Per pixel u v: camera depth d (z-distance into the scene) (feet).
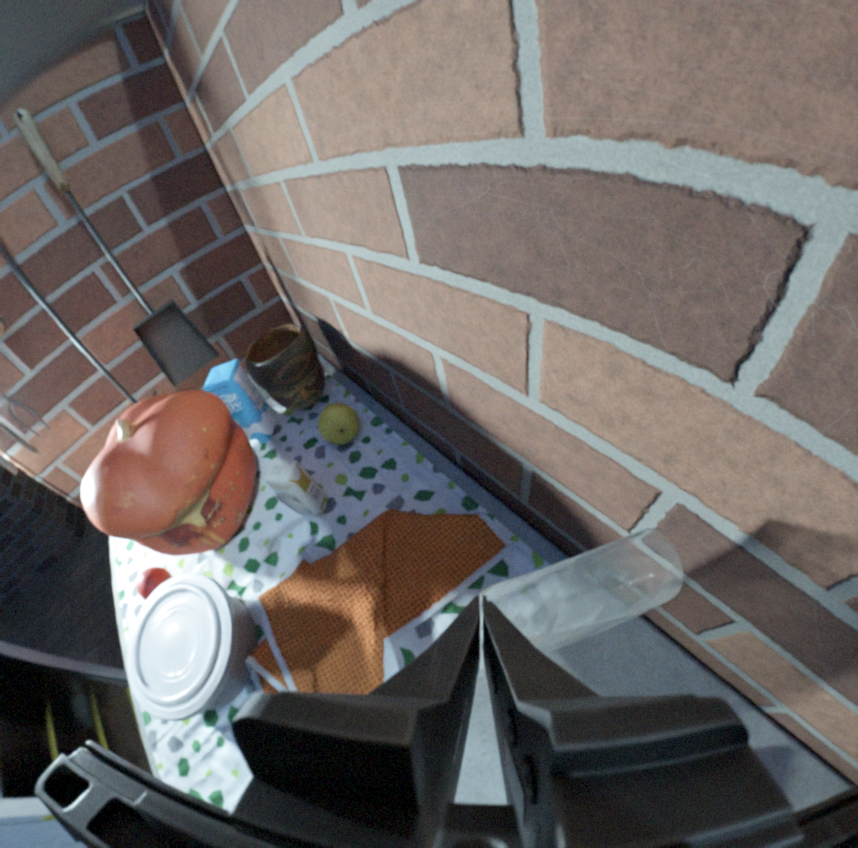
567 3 0.222
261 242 1.820
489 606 0.326
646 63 0.224
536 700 0.173
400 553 1.323
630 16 0.197
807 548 0.389
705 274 0.336
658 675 0.858
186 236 1.690
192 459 1.155
